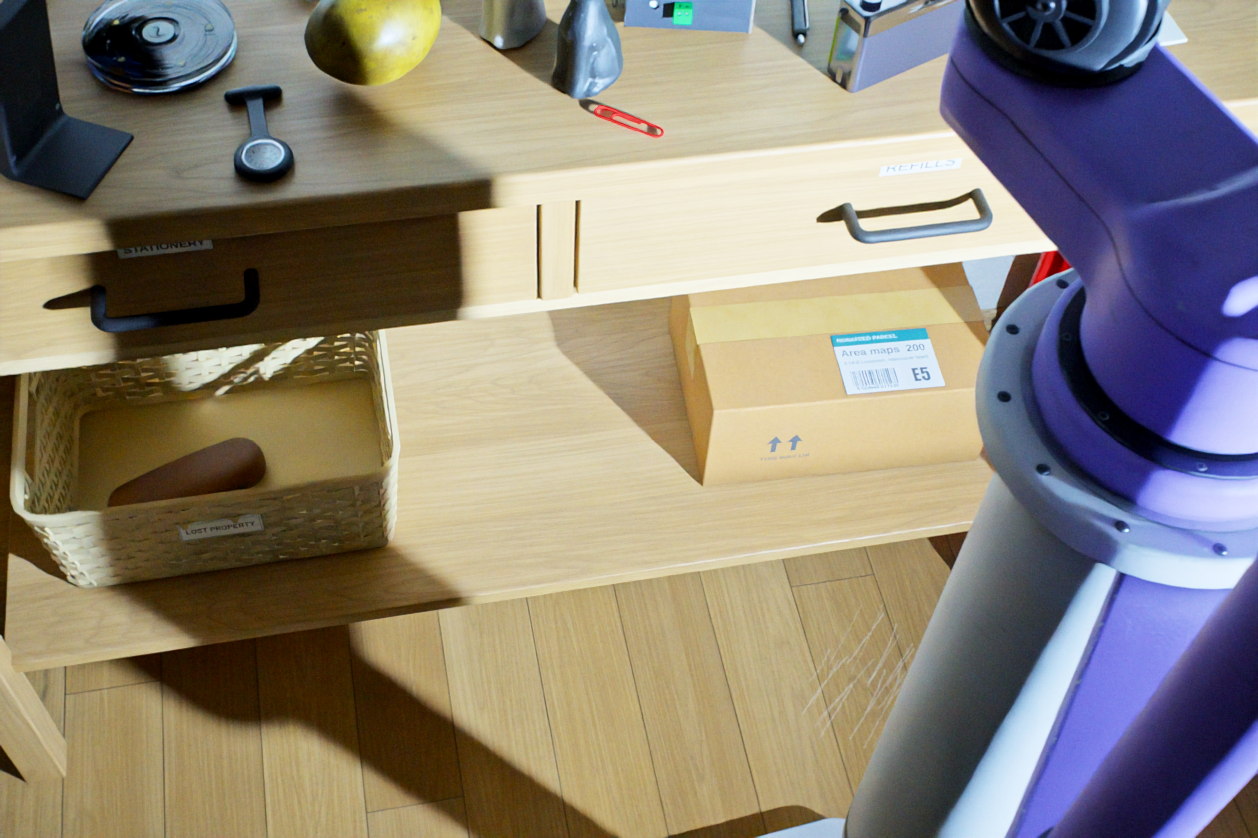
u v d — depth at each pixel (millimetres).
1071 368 609
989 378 637
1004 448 618
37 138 938
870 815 973
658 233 1056
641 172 972
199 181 937
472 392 1602
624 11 1057
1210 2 1098
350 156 957
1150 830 419
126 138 951
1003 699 762
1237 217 556
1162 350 557
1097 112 594
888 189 1067
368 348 1560
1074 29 571
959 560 769
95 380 1531
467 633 1659
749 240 1082
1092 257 594
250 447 1495
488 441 1565
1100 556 603
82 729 1569
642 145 977
